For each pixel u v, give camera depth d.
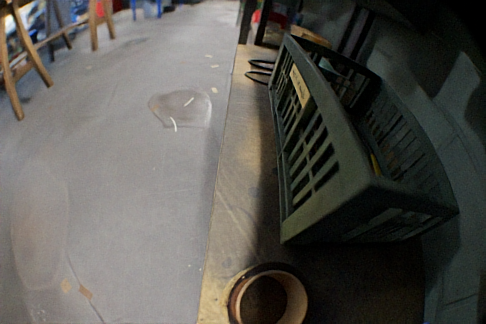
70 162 0.444
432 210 0.115
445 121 0.199
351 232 0.202
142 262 0.350
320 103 0.168
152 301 0.313
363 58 0.528
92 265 0.325
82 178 0.425
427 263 0.237
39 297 0.242
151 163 0.474
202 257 0.374
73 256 0.323
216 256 0.227
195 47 0.941
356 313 0.193
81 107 0.574
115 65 0.772
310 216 0.171
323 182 0.290
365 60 0.518
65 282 0.285
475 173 0.108
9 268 0.240
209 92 0.667
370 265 0.235
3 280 0.210
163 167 0.472
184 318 0.305
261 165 0.308
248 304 0.200
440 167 0.161
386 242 0.226
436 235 0.231
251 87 0.435
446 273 0.158
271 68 0.527
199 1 2.768
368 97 0.371
